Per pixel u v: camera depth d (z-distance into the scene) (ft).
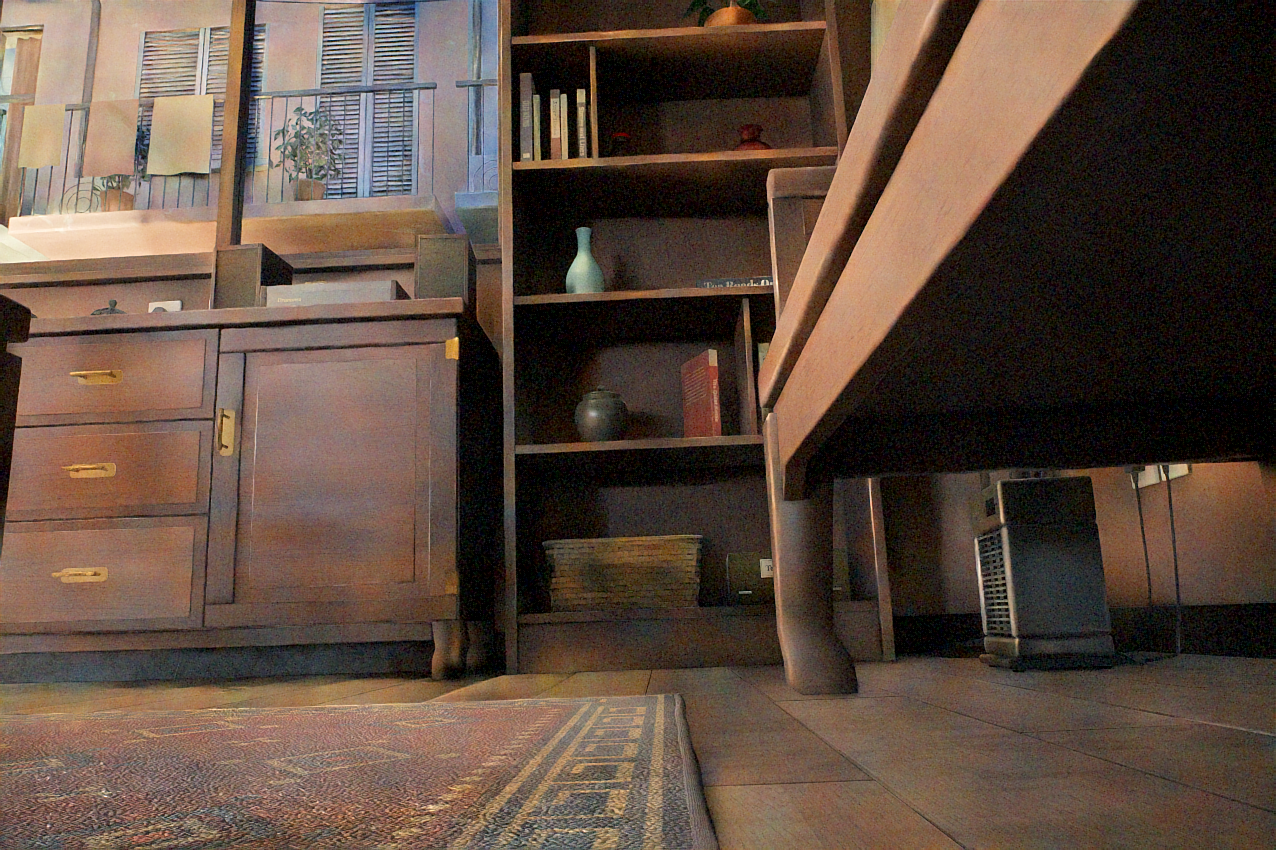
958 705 3.111
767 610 6.175
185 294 7.813
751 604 6.366
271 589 5.972
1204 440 4.060
